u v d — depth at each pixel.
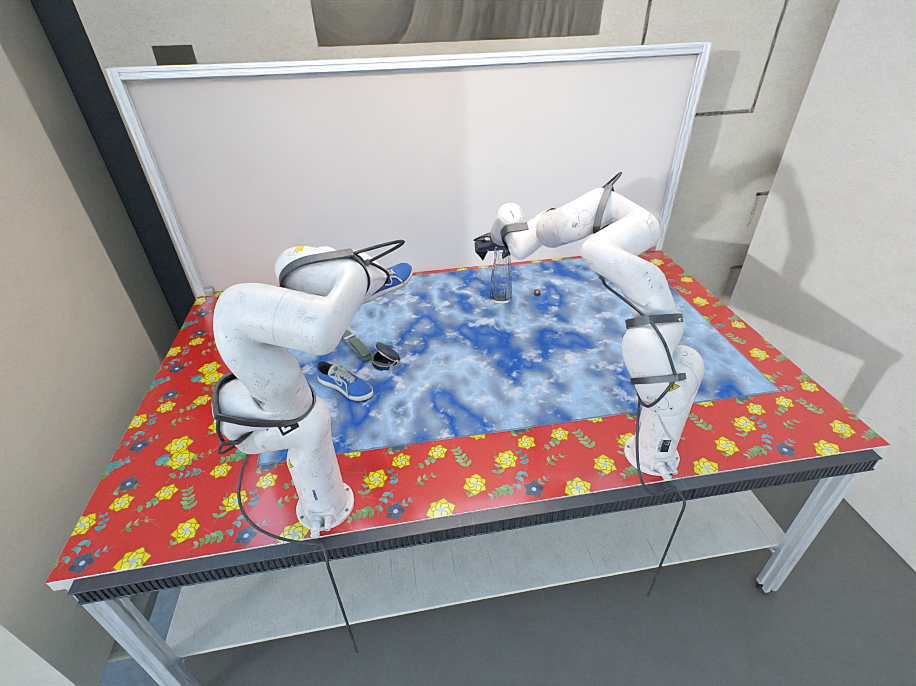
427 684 1.459
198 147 1.591
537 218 1.308
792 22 1.856
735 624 1.577
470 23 1.672
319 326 0.667
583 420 1.290
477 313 1.722
